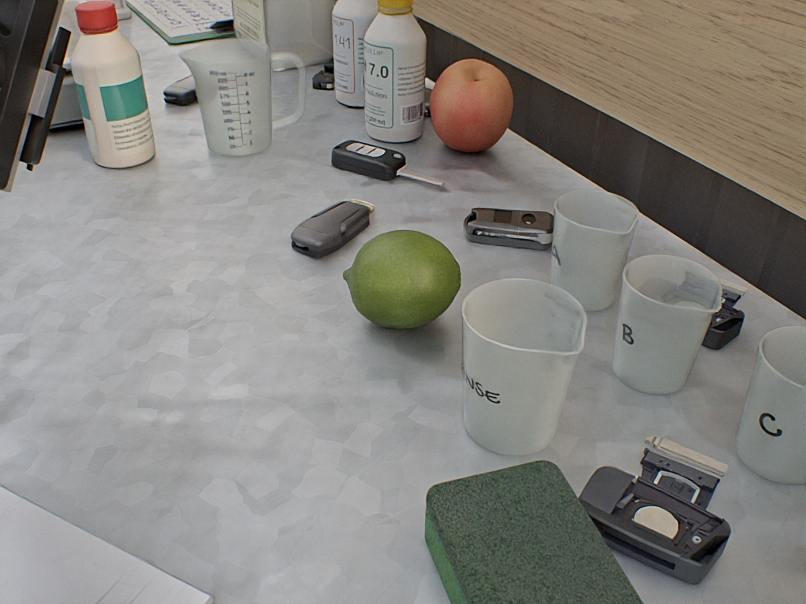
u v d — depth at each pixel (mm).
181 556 350
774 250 628
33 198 640
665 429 420
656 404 437
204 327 494
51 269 550
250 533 362
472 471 395
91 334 487
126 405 433
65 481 386
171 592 318
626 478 371
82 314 505
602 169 802
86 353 471
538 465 355
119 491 381
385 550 354
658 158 711
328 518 369
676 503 364
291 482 388
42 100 376
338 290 530
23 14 353
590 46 637
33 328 492
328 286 534
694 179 690
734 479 390
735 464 399
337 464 398
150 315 504
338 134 753
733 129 527
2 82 355
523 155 716
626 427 422
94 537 340
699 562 349
